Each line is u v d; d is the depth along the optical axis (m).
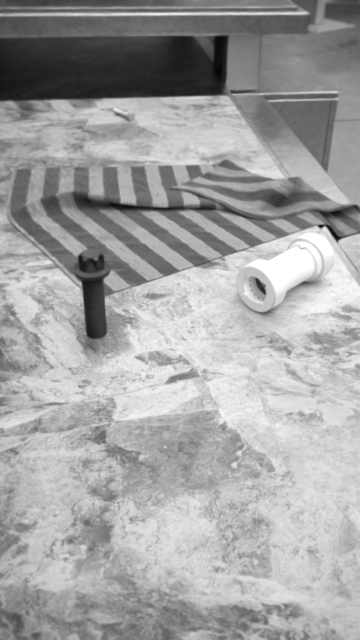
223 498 0.382
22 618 0.319
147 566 0.344
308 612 0.325
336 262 0.611
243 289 0.540
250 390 0.460
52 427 0.426
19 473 0.393
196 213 0.686
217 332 0.516
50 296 0.552
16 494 0.380
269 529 0.365
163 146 0.847
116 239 0.635
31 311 0.533
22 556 0.347
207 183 0.746
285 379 0.471
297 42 5.225
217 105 0.994
